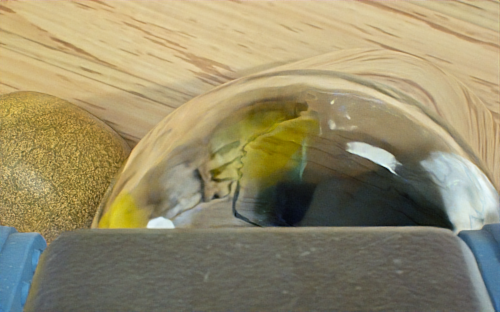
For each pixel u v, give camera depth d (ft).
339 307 0.269
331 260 0.289
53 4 1.139
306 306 0.269
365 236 0.300
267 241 0.298
